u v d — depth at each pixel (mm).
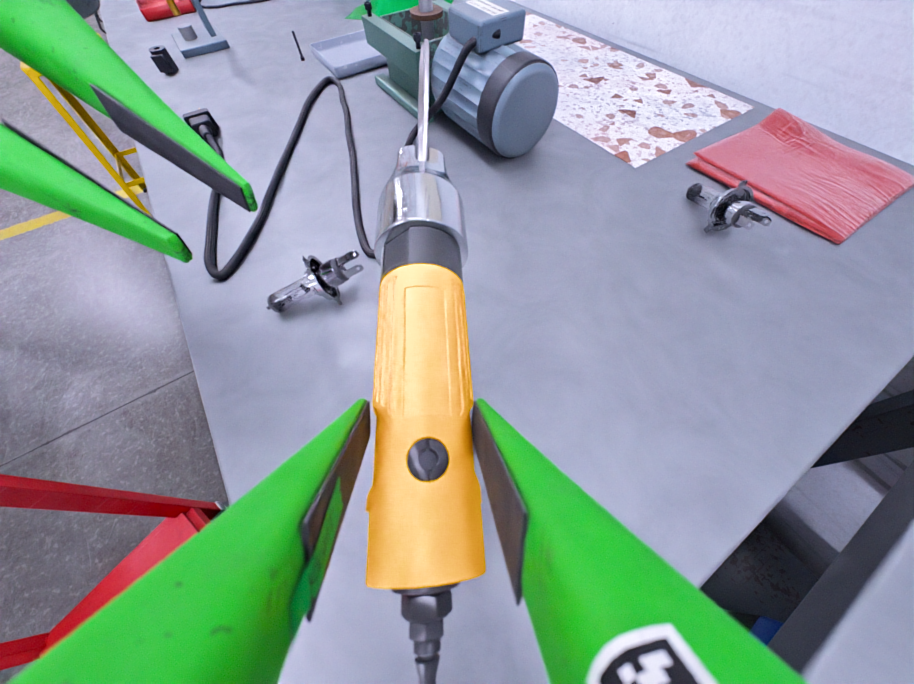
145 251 1632
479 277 309
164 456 1116
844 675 167
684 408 240
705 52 493
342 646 178
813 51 407
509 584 189
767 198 347
